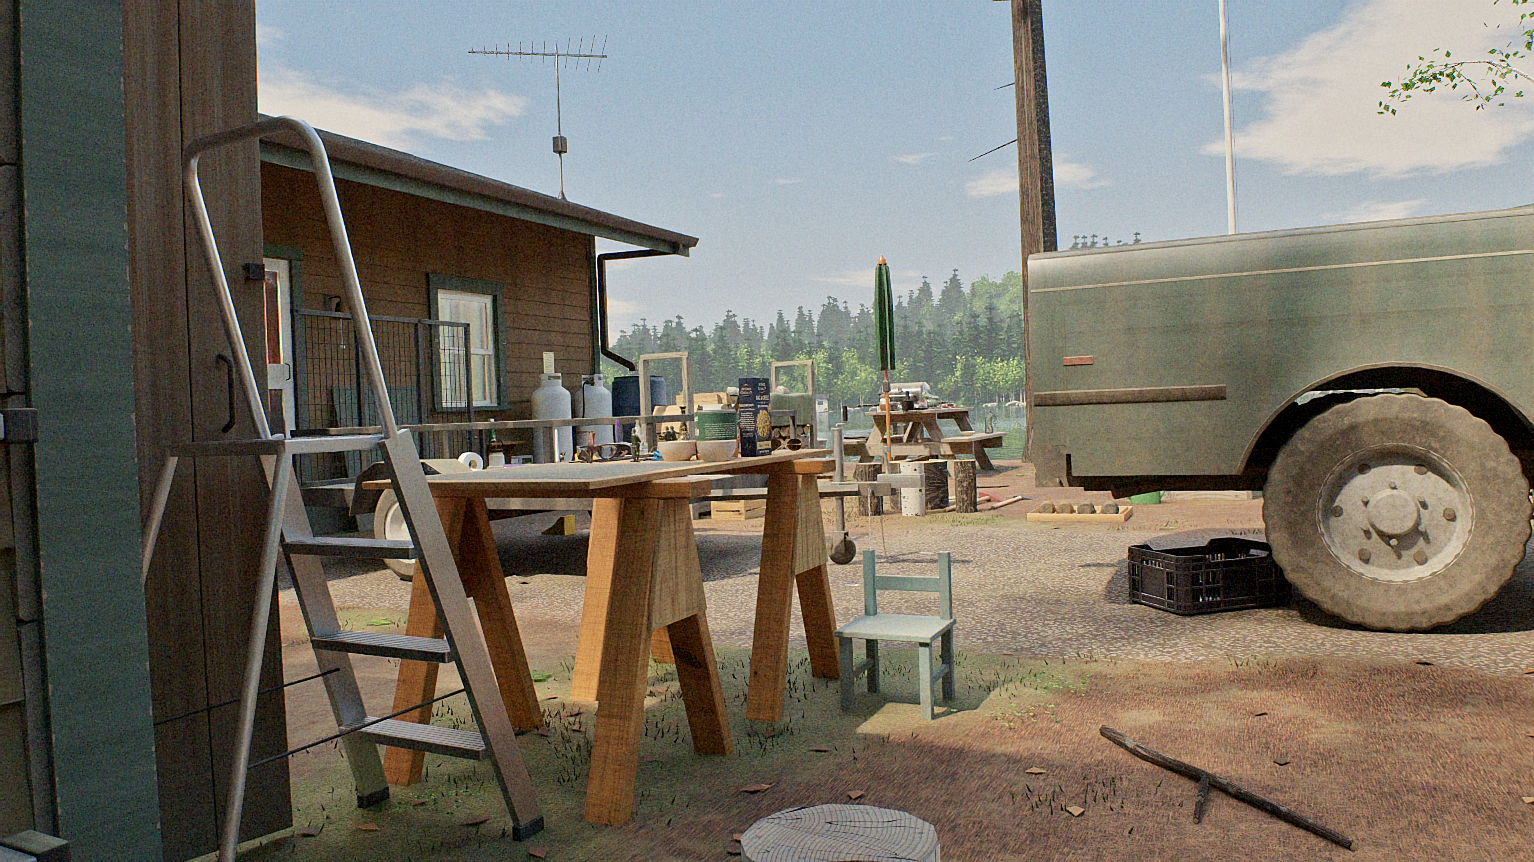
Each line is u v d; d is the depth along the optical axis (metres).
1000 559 5.083
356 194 7.952
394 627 3.952
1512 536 3.013
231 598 1.865
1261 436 3.946
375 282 8.110
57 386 0.917
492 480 2.067
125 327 0.977
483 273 9.252
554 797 2.109
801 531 2.714
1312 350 3.233
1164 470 3.476
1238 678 2.771
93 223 0.950
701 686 2.299
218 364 1.856
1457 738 2.199
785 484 2.743
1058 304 3.597
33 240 0.900
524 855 1.828
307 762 2.374
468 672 1.808
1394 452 3.205
